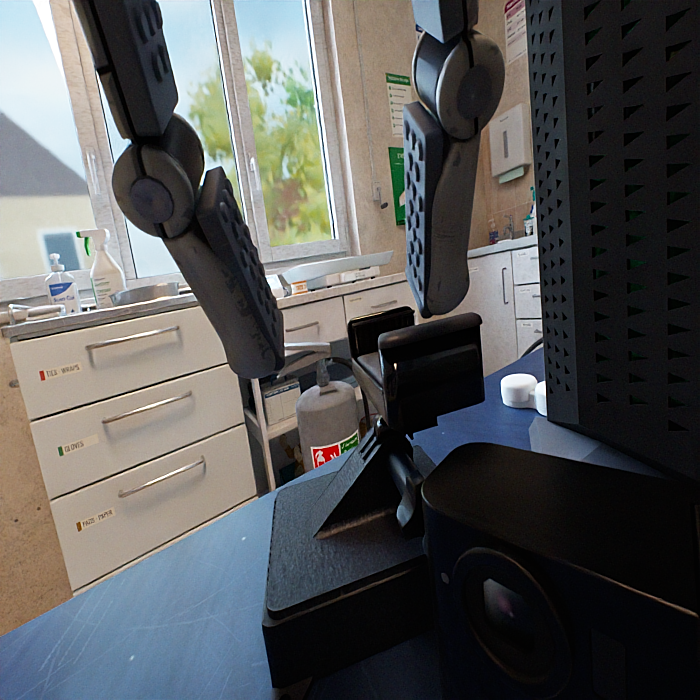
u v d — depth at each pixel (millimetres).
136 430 942
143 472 955
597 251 155
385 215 2061
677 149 105
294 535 133
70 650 134
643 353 123
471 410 271
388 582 108
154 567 171
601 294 156
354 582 107
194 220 61
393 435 133
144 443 954
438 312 82
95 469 894
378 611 108
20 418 1183
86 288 1328
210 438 1054
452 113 55
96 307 1268
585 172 132
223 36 1596
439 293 77
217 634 128
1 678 129
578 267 140
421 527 102
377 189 1969
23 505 1195
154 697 111
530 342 1873
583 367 145
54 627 147
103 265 1154
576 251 140
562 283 158
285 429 1259
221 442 1072
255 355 76
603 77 121
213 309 68
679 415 116
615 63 117
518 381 259
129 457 935
